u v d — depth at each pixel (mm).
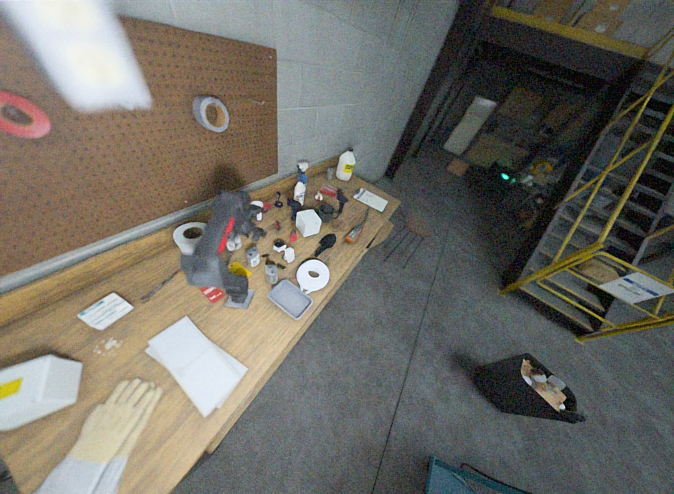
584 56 3217
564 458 1514
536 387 1317
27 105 424
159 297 754
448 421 1481
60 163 520
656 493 1515
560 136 5792
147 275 796
